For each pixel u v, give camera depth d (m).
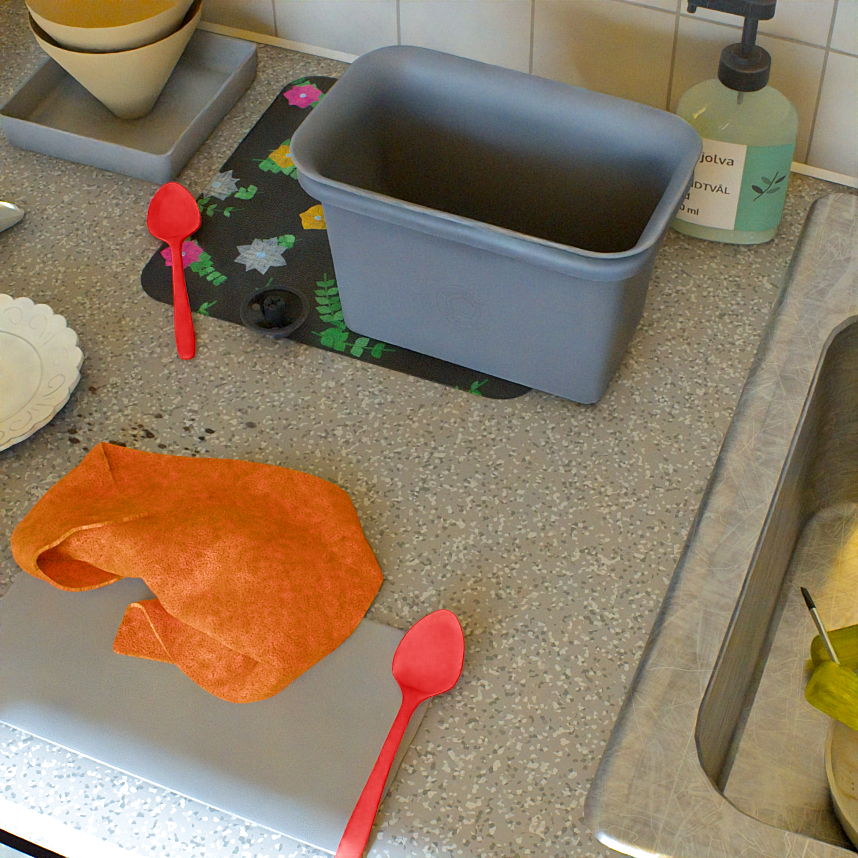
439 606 0.833
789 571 1.052
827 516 1.083
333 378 0.943
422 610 0.832
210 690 0.794
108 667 0.806
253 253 1.014
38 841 0.781
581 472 0.892
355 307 0.939
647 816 0.747
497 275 0.865
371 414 0.923
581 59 1.073
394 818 0.752
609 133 0.892
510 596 0.837
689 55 1.036
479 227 0.818
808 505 1.069
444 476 0.892
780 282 0.993
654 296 0.986
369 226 0.880
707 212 0.998
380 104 0.931
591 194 0.920
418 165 0.963
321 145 0.883
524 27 1.072
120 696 0.795
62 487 0.872
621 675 0.803
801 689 0.993
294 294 0.966
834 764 0.915
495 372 0.929
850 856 0.731
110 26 1.096
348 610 0.818
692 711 0.786
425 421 0.919
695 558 0.846
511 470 0.894
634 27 1.037
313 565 0.827
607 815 0.746
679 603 0.827
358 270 0.913
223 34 1.180
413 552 0.857
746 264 1.004
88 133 1.096
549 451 0.903
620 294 0.848
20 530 0.843
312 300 0.985
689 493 0.881
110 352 0.959
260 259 1.010
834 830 0.927
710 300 0.983
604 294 0.842
